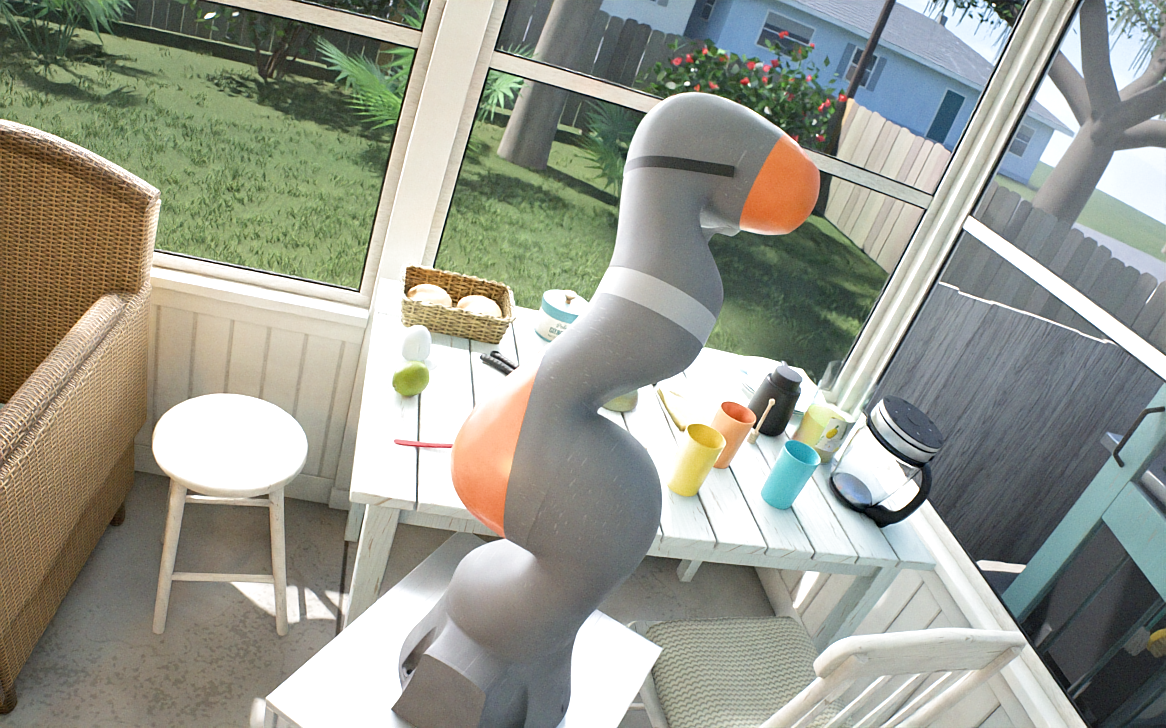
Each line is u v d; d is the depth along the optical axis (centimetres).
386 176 164.6
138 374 156.1
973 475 254.1
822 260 632.4
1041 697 134.8
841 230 762.5
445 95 154.0
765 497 142.1
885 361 206.8
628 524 78.4
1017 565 297.0
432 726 90.0
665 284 81.0
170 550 146.3
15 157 133.8
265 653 161.5
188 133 429.2
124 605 157.6
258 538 189.0
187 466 139.7
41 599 129.6
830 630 157.0
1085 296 147.1
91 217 141.0
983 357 225.2
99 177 137.5
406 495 113.2
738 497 140.9
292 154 452.3
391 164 163.3
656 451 145.4
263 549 186.6
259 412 160.5
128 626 153.6
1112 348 233.1
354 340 182.5
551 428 79.2
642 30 719.1
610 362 80.9
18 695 131.0
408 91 155.3
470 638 88.6
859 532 143.5
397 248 170.7
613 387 82.8
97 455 141.5
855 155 758.7
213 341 176.9
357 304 180.1
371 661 98.3
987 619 152.0
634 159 85.5
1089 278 466.8
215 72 573.3
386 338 148.8
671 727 124.4
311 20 144.6
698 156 83.1
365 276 176.6
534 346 165.2
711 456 131.0
